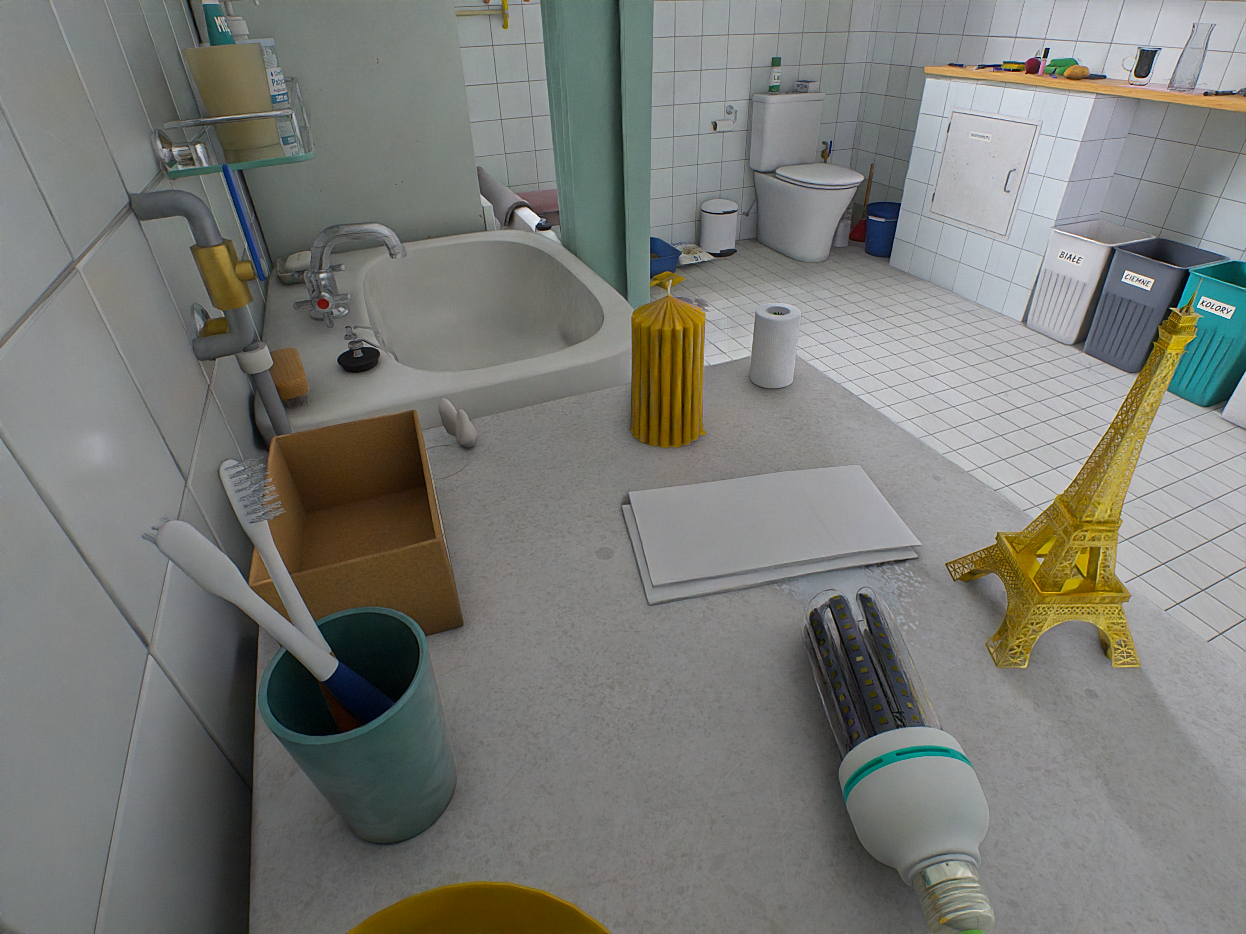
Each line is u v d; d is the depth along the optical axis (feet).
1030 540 1.255
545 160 10.459
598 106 5.172
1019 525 1.554
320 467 1.593
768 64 11.010
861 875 0.935
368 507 1.665
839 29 11.147
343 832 1.006
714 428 1.947
